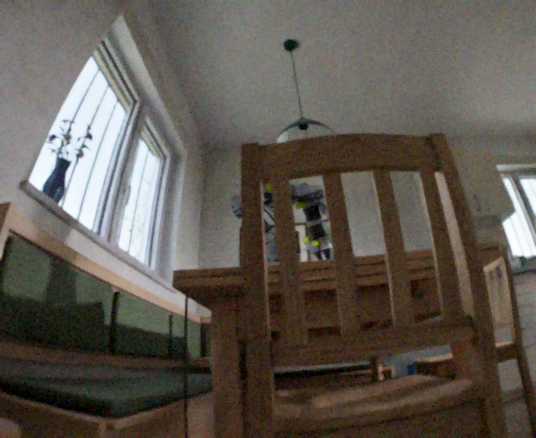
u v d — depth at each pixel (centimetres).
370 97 249.0
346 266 44.7
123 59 154.8
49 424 36.7
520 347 97.9
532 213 254.9
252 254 46.4
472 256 43.3
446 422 35.1
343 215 47.5
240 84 232.3
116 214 147.0
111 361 104.3
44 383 47.7
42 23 73.4
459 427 34.4
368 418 36.2
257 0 166.2
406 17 175.1
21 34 65.0
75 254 91.0
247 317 43.1
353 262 44.8
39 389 43.1
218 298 69.8
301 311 43.0
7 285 57.9
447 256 43.8
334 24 184.3
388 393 49.4
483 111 256.7
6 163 66.0
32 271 67.9
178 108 221.4
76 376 86.3
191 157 255.5
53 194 87.6
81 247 102.2
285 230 47.3
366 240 249.0
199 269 64.5
